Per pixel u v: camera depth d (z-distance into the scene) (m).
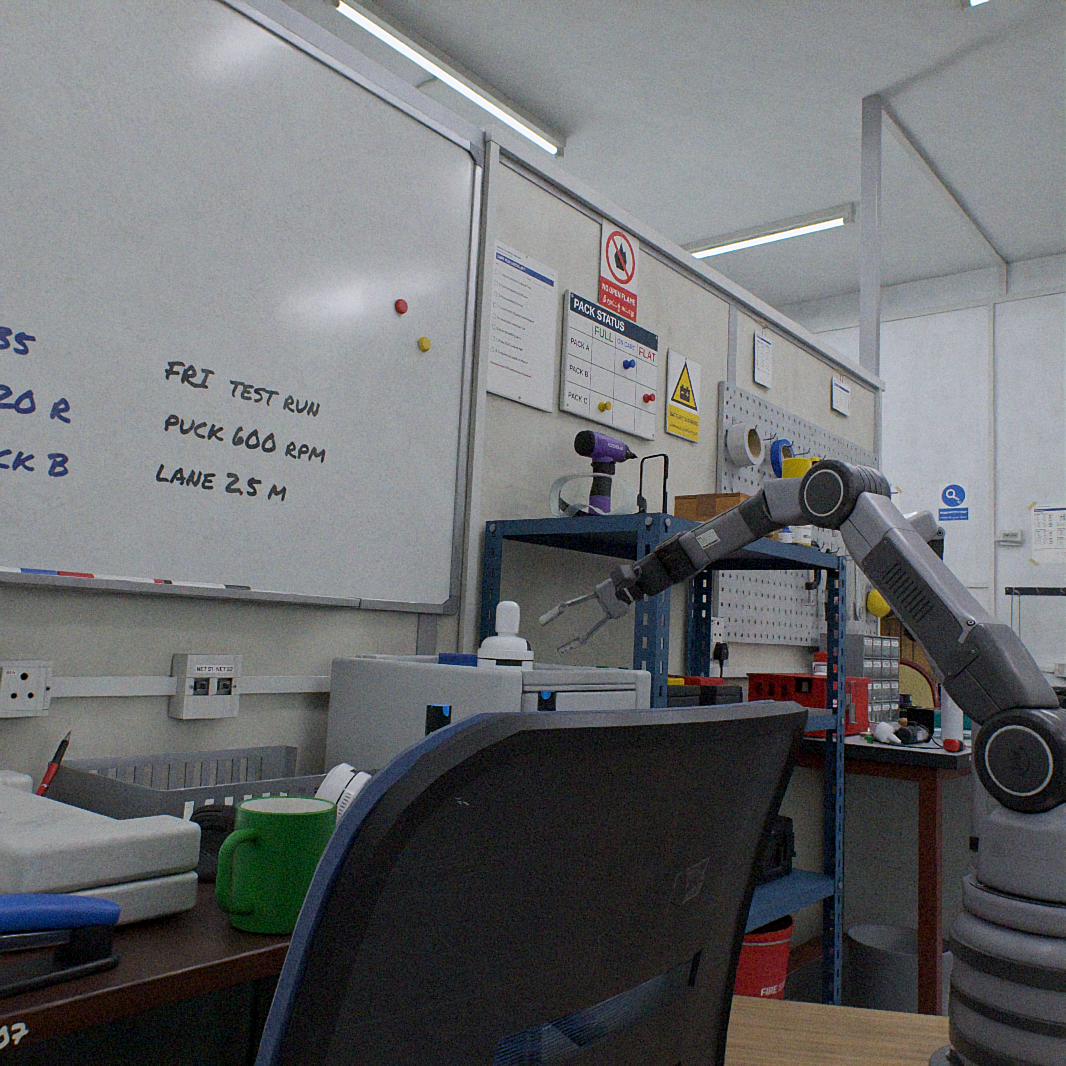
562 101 3.776
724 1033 0.745
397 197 1.678
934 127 3.834
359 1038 0.439
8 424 1.167
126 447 1.281
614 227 2.214
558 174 2.031
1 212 1.169
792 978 2.809
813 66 3.471
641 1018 0.594
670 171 4.296
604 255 2.179
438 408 1.739
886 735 2.238
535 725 0.446
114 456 1.268
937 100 3.646
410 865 0.433
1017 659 0.959
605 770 0.491
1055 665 4.727
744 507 1.242
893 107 3.707
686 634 2.415
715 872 0.633
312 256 1.531
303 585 1.496
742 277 5.492
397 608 1.638
